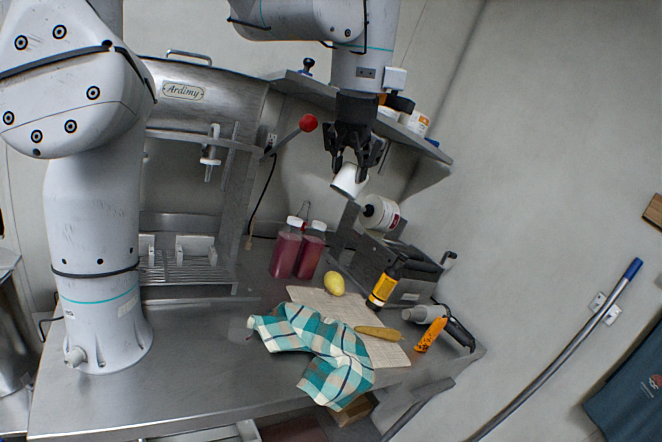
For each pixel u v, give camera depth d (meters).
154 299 0.503
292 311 0.566
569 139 0.467
